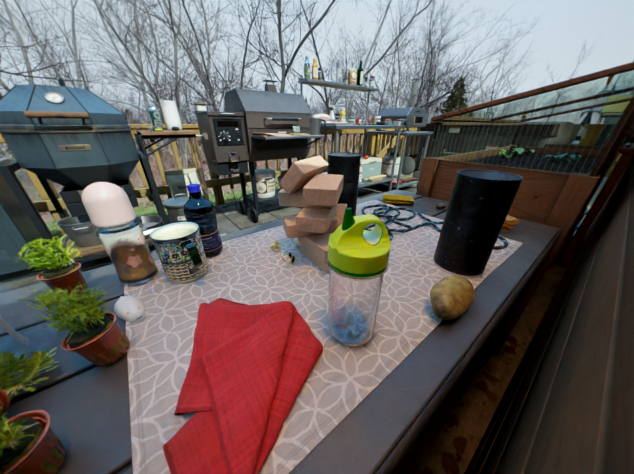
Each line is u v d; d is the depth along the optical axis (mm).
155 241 395
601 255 509
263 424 223
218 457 212
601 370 188
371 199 956
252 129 1914
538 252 566
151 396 262
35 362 271
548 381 331
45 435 192
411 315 375
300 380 268
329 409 251
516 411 432
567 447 169
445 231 467
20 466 176
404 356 309
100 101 1338
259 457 209
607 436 139
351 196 694
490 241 426
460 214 427
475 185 393
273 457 215
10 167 1159
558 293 1057
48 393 265
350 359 304
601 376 182
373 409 252
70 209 1376
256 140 1968
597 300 324
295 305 394
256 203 2264
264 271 484
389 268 497
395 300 407
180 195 2272
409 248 577
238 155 1959
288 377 269
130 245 405
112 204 371
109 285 442
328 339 332
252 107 1867
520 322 1178
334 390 269
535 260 534
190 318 367
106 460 213
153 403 255
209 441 222
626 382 144
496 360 987
